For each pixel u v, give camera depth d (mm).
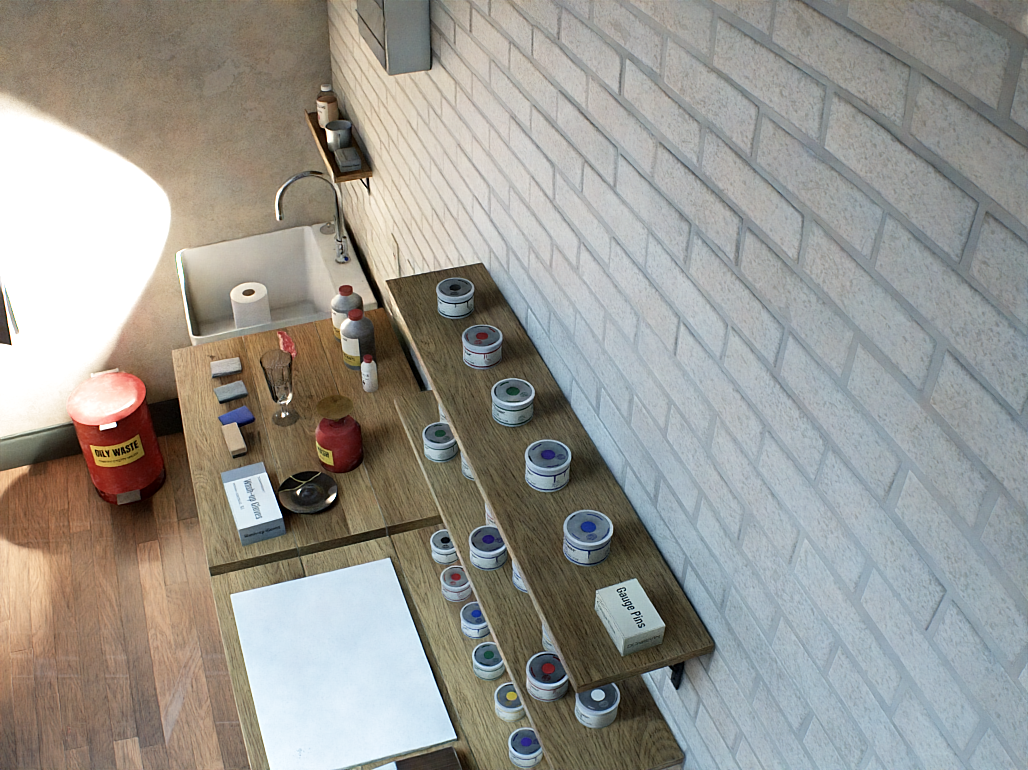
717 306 1205
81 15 2996
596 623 1425
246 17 3208
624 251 1427
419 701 2144
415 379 2973
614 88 1331
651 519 1543
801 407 1072
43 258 3479
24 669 3217
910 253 836
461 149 2100
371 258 3406
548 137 1603
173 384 4009
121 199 3455
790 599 1170
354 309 2941
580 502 1603
